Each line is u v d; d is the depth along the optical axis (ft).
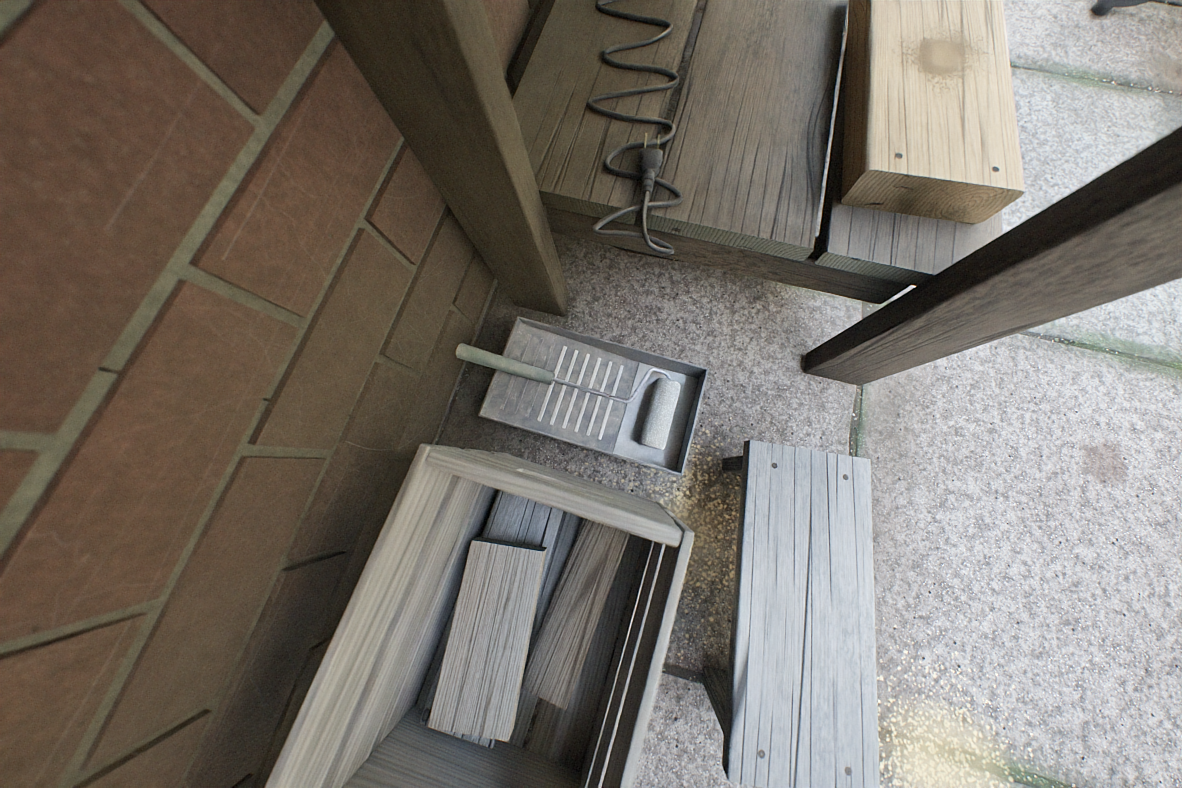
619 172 1.019
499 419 1.412
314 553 1.014
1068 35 2.086
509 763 1.133
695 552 1.390
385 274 1.014
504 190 0.896
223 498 0.749
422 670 1.227
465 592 1.158
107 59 0.468
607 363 1.542
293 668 1.041
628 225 1.074
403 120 0.761
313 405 0.892
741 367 1.579
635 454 1.465
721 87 1.118
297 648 1.037
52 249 0.463
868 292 1.093
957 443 1.495
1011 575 1.369
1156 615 1.334
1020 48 2.060
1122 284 0.705
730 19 1.193
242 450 0.771
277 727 1.057
